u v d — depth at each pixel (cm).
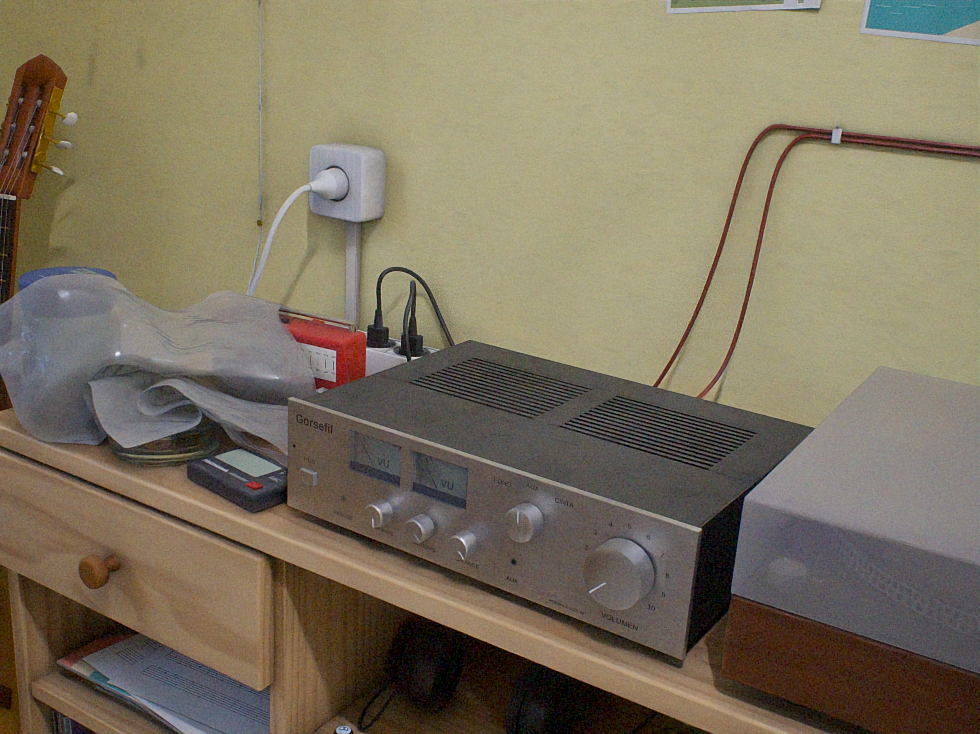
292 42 131.0
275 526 91.0
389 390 93.7
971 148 93.4
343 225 133.3
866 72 97.1
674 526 71.8
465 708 105.6
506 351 106.2
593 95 111.6
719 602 79.1
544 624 79.0
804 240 103.5
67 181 159.2
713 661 75.8
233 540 93.8
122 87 148.5
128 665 118.3
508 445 83.6
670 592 73.1
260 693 114.8
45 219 164.0
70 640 122.3
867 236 100.3
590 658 75.5
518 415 89.8
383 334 125.4
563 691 98.5
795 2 98.8
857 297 102.1
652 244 112.0
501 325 124.3
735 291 108.4
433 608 82.2
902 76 95.5
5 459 107.7
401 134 125.6
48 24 153.5
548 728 97.3
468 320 126.6
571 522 76.4
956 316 97.8
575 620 79.8
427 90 122.3
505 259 121.9
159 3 141.2
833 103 99.2
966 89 93.1
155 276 153.8
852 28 96.8
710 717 71.3
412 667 101.9
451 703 106.2
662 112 108.1
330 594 98.5
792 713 70.6
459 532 81.4
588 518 75.5
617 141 111.4
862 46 96.7
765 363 108.4
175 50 141.6
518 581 80.3
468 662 113.0
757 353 108.6
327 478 89.0
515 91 116.3
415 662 101.9
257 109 136.4
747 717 70.0
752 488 79.4
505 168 119.2
